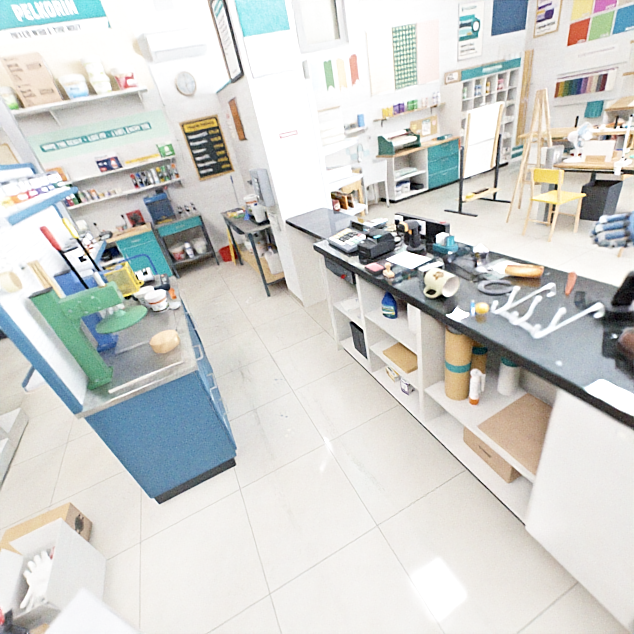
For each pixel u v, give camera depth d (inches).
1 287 55.04
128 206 208.22
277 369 116.77
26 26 160.82
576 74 248.75
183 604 62.70
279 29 103.99
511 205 181.04
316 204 133.12
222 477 84.31
